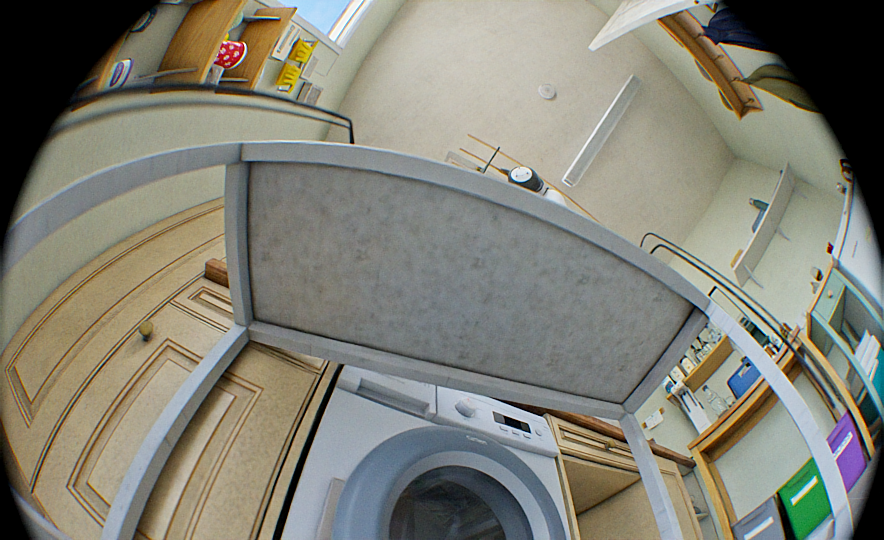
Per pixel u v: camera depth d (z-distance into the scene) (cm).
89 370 21.6
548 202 32.2
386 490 37.9
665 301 43.1
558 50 100.2
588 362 53.4
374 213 37.2
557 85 120.8
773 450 69.5
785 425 65.9
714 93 63.3
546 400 56.0
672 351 48.2
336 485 37.4
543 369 54.9
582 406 57.2
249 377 44.8
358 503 34.5
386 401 57.8
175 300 44.5
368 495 36.0
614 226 185.2
